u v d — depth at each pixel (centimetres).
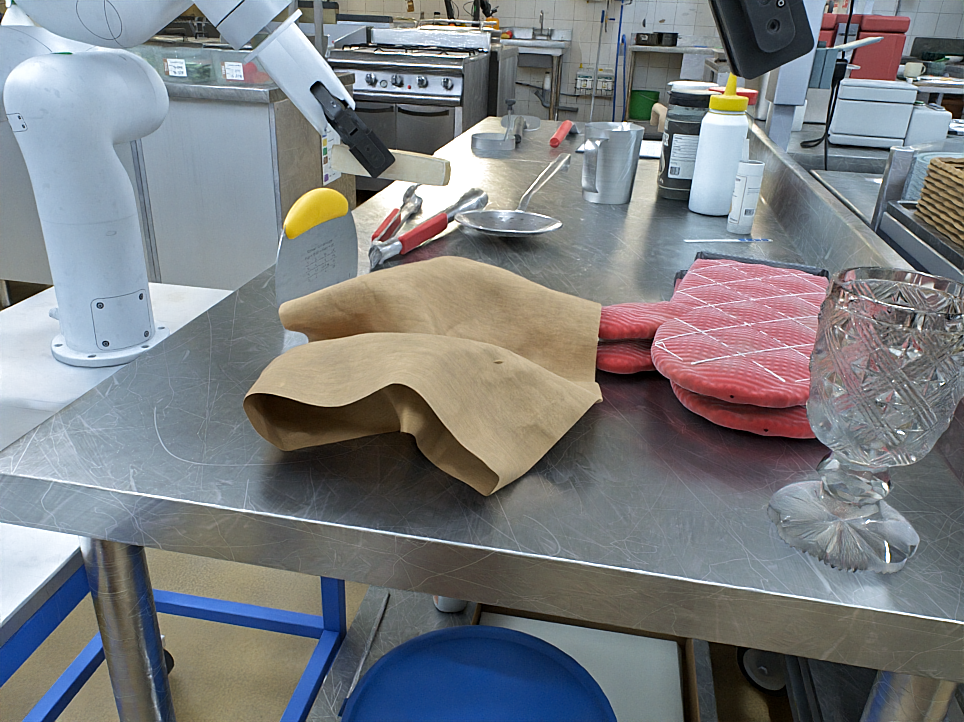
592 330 59.9
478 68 473.5
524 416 49.0
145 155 252.3
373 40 512.2
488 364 48.8
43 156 74.2
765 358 55.0
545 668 86.9
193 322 68.8
